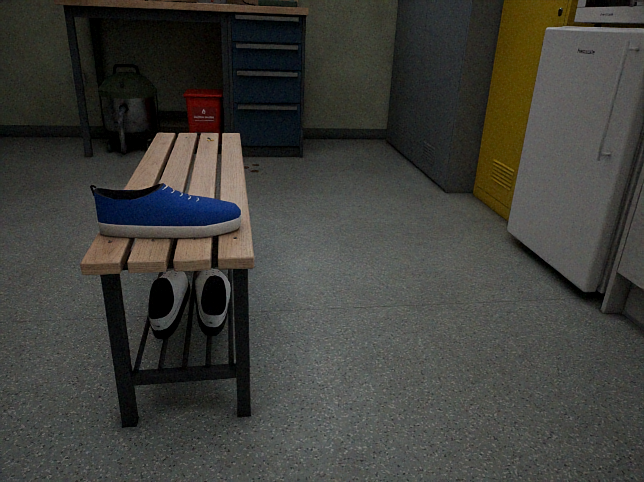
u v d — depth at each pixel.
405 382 1.300
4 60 3.425
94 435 1.099
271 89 3.178
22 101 3.539
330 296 1.691
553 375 1.349
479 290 1.769
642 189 1.482
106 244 0.959
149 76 3.590
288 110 3.243
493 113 2.521
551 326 1.572
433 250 2.068
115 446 1.073
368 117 3.923
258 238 2.113
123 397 1.094
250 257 0.934
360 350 1.420
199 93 3.242
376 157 3.457
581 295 1.763
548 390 1.293
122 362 1.060
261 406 1.200
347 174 3.046
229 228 1.021
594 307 1.690
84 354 1.357
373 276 1.836
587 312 1.658
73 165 3.004
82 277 1.748
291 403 1.214
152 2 2.865
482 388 1.290
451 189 2.776
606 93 1.564
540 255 1.933
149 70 3.575
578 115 1.696
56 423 1.127
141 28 3.465
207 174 1.406
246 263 0.936
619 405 1.251
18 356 1.338
